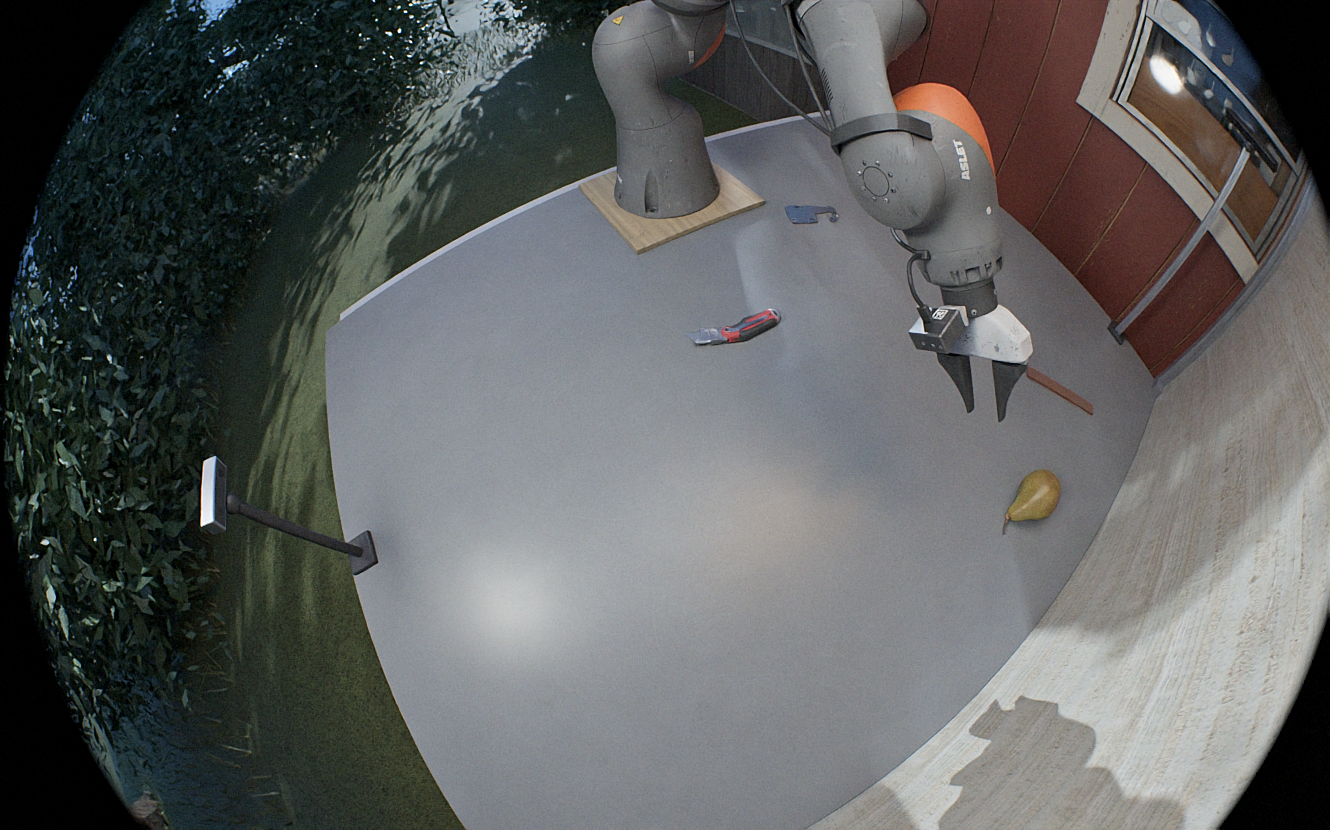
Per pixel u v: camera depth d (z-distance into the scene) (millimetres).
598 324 735
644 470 612
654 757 432
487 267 829
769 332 708
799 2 252
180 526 944
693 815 389
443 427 661
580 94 2815
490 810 384
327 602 1171
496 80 3356
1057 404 616
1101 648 271
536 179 2190
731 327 691
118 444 585
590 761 430
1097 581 389
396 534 579
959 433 606
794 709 452
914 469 587
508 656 498
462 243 880
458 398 685
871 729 427
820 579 528
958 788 267
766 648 493
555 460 625
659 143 703
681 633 509
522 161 2321
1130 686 178
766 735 439
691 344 704
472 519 588
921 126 253
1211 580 150
